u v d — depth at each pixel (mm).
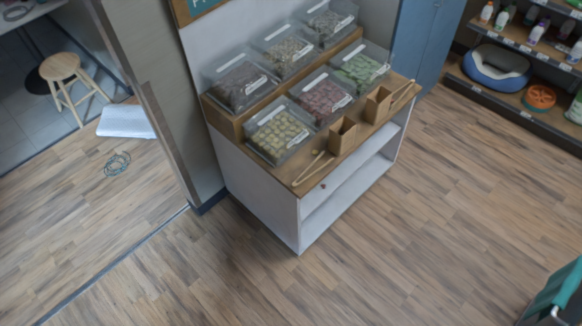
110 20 1361
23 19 2687
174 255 2392
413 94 1996
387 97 1795
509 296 2133
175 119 1871
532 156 2657
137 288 2285
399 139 2387
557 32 2546
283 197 1840
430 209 2471
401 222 2430
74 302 2258
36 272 2380
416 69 2484
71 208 2634
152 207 2601
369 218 2460
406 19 1958
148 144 2924
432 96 3036
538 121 2646
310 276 2266
